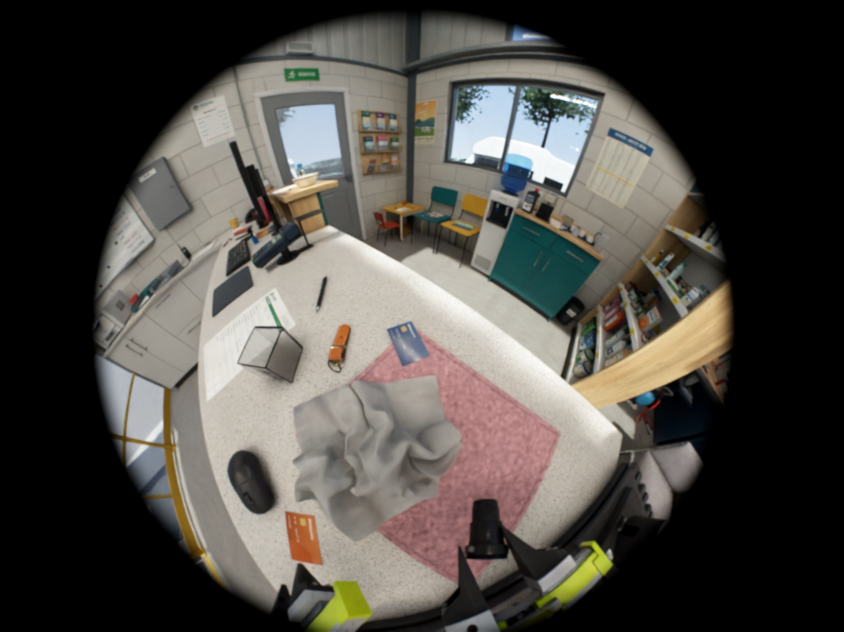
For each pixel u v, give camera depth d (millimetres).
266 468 166
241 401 222
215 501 436
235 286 420
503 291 1788
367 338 318
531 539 111
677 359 265
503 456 196
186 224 618
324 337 316
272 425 209
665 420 582
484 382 268
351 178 1614
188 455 551
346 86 696
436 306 370
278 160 929
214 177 597
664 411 644
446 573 94
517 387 264
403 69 716
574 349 1196
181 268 624
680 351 247
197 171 446
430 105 1063
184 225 606
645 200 439
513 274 1552
